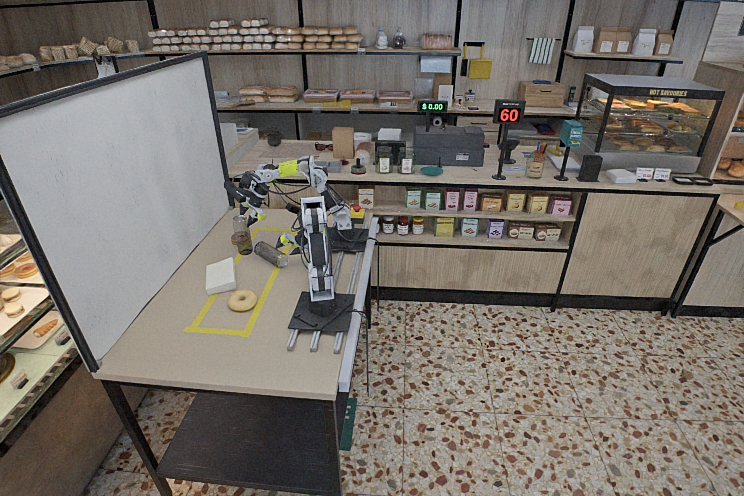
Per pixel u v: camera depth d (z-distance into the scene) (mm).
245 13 3871
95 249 1279
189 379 1253
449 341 2499
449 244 2519
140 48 4096
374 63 4025
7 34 3507
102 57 1987
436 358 2382
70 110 1149
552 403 2107
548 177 2326
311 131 4376
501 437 1945
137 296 1508
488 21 3759
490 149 2748
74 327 1175
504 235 2578
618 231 2390
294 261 1816
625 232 2390
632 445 1893
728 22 2303
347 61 4034
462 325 2621
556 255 2505
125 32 4025
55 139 1103
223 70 4158
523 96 3826
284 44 3734
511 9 3692
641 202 2287
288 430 1725
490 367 2321
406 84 4104
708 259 2417
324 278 1397
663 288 2568
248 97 3986
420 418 2040
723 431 1937
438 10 3745
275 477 1551
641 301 2686
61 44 4119
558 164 2428
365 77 4099
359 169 2349
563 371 2289
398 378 2258
